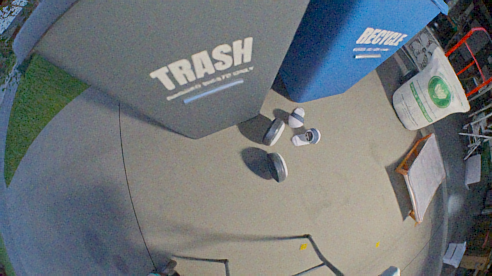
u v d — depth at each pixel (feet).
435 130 3.466
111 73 0.860
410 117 3.032
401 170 2.905
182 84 1.404
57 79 4.203
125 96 1.164
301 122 3.188
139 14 0.593
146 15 0.622
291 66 2.901
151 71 1.062
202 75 1.401
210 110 2.232
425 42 3.109
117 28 0.593
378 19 1.078
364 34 1.360
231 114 2.719
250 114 3.118
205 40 1.007
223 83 1.683
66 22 0.342
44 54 0.371
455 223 2.449
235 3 0.778
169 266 2.430
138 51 0.828
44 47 0.335
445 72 1.607
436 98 2.058
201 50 1.090
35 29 0.188
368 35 1.378
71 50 0.500
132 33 0.681
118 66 0.844
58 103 4.054
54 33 0.330
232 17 0.885
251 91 2.140
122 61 0.827
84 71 0.692
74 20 0.370
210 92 1.689
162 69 1.100
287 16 1.000
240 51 1.268
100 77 0.827
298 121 3.166
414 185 2.512
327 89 3.057
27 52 0.222
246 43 1.191
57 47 0.409
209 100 1.935
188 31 0.870
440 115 2.123
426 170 2.764
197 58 1.157
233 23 0.940
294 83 3.064
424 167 2.792
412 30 1.165
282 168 2.799
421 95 2.479
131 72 0.963
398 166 3.189
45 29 0.237
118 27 0.591
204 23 0.857
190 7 0.701
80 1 0.289
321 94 3.290
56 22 0.273
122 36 0.660
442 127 3.494
